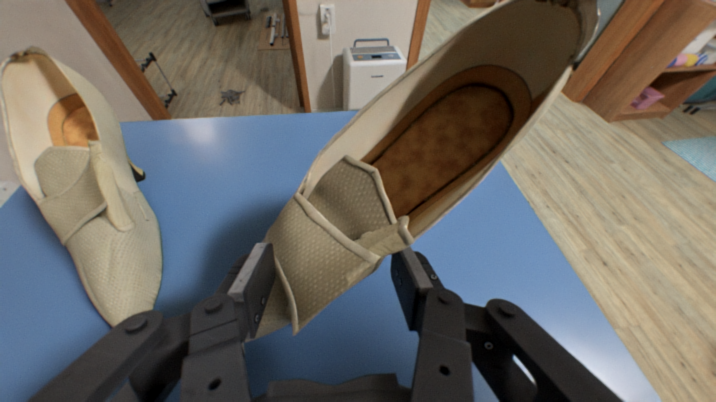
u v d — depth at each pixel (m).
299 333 0.204
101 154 0.199
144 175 0.301
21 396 0.176
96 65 1.316
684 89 1.801
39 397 0.052
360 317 0.213
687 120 1.939
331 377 0.187
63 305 0.212
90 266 0.186
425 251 0.251
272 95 1.997
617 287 1.124
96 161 0.195
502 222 0.275
